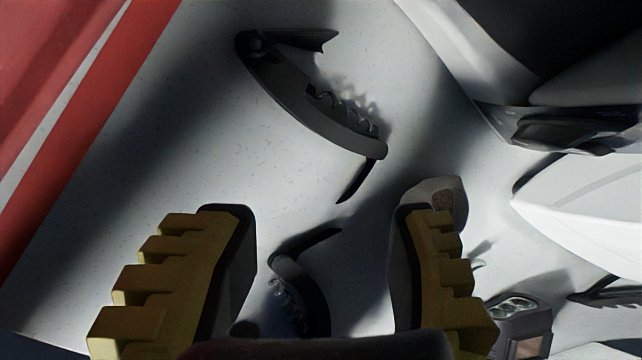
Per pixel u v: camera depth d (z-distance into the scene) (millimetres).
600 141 195
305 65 224
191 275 98
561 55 179
